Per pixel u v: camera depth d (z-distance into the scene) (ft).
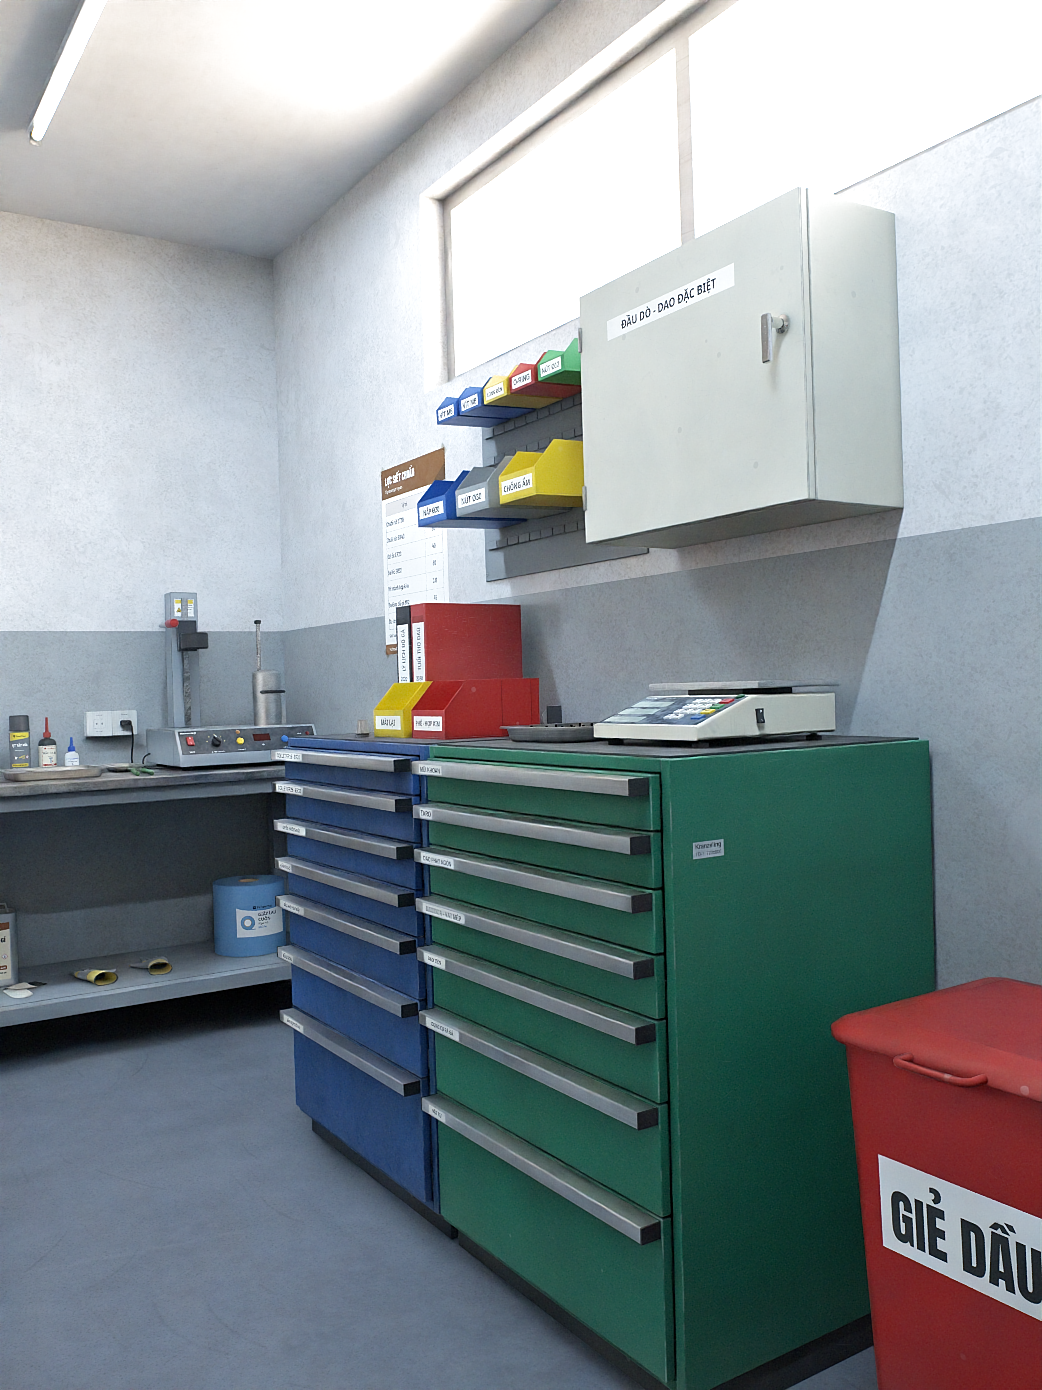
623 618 8.824
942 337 6.359
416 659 9.322
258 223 13.513
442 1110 7.029
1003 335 6.043
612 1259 5.803
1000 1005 5.381
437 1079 7.314
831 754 6.019
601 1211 5.672
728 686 6.334
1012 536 6.036
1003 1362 4.690
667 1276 5.478
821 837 5.972
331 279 13.163
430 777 7.277
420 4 9.254
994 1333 4.717
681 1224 5.438
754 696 6.151
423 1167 7.514
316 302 13.537
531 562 9.819
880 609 6.775
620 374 7.513
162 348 13.890
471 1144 6.973
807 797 5.919
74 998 11.429
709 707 6.188
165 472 13.898
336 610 13.292
